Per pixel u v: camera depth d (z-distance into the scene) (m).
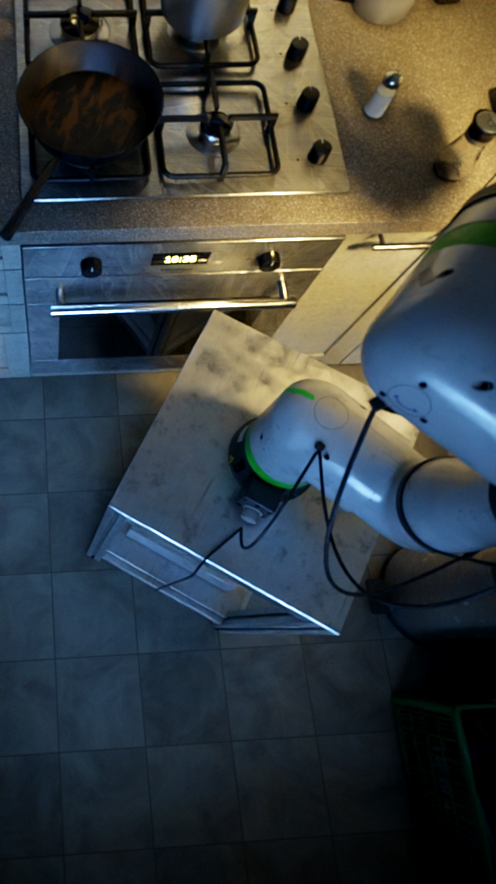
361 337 1.676
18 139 1.148
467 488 0.686
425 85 1.214
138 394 1.963
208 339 1.192
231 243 1.153
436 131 1.180
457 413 0.502
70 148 1.080
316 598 1.049
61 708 1.678
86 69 1.133
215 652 1.733
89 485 1.869
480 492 0.656
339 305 1.512
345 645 1.748
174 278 1.259
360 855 1.591
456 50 1.244
